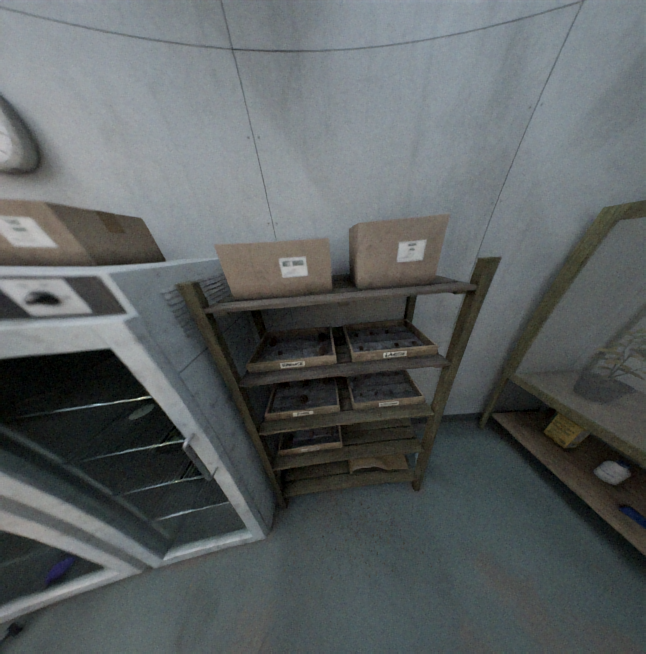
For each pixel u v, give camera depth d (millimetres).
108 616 1153
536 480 1484
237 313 1031
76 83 731
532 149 899
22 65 720
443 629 1013
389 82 760
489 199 970
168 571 1230
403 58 741
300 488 1334
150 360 531
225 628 1057
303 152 822
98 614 1165
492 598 1079
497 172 922
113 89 735
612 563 1200
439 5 708
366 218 955
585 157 938
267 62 719
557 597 1097
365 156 844
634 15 782
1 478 691
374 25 707
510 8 731
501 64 778
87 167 818
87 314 496
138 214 889
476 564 1158
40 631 1170
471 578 1121
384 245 646
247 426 920
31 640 1156
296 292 700
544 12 748
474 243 1064
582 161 944
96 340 491
